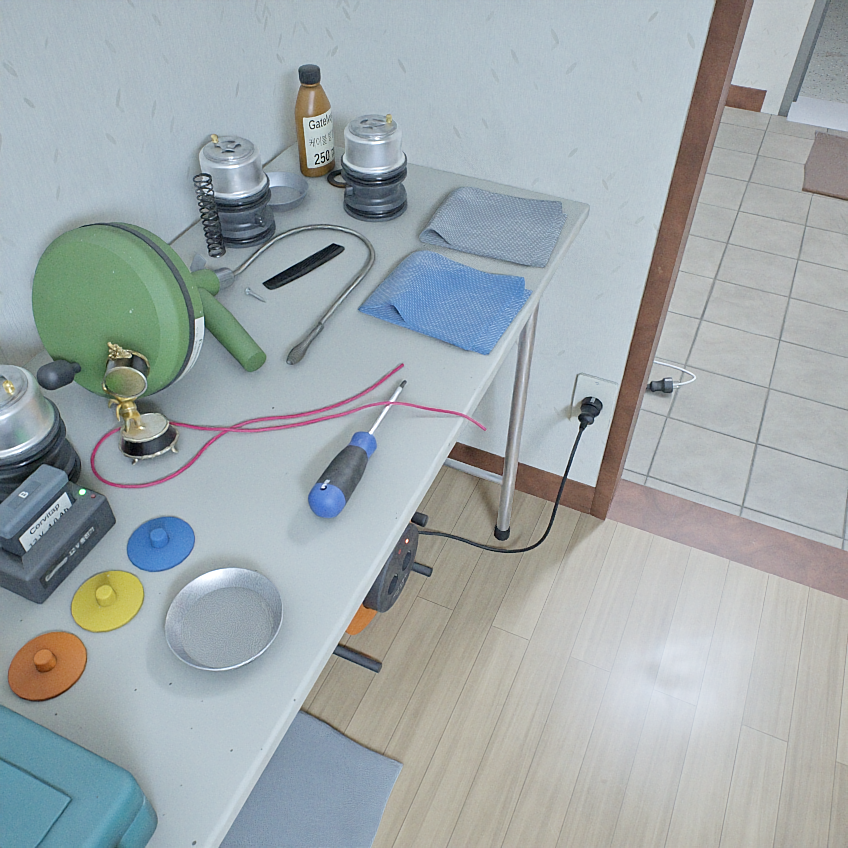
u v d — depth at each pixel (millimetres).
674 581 1566
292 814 1254
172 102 1032
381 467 802
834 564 1596
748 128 2916
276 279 1019
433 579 1566
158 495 776
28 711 625
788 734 1355
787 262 2325
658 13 1016
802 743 1345
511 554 1608
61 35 847
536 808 1270
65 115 883
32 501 670
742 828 1251
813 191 2593
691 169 1119
